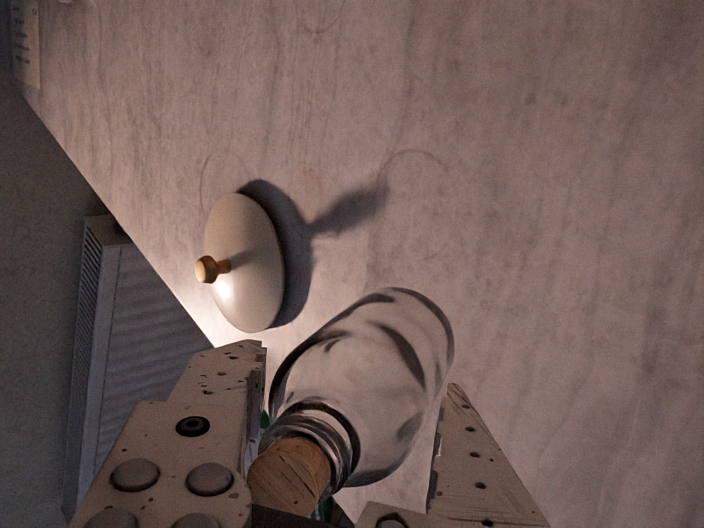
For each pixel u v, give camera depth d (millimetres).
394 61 288
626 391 229
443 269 285
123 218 549
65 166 952
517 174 249
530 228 249
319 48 325
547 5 229
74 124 606
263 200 384
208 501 75
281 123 359
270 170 374
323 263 349
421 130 283
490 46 249
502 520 92
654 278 215
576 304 239
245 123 386
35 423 1231
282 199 369
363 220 320
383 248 312
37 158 914
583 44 221
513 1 239
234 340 436
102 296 993
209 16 399
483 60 253
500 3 243
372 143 307
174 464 82
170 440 87
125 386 1157
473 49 256
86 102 575
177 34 432
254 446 1333
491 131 255
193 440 87
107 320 1030
